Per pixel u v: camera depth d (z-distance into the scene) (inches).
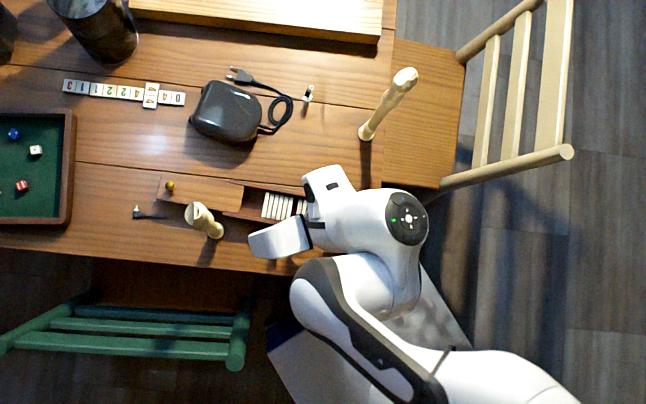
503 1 76.85
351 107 42.41
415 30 75.00
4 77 40.12
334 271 26.65
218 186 39.04
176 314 43.67
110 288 50.03
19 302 65.57
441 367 22.56
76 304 43.61
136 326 38.83
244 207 40.36
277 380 67.27
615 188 74.80
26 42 40.61
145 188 40.05
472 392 21.78
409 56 55.72
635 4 78.91
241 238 40.24
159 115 40.85
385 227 26.65
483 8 76.41
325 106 42.16
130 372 65.77
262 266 40.12
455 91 55.71
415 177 54.13
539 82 75.75
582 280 72.64
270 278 68.78
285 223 32.63
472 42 52.80
